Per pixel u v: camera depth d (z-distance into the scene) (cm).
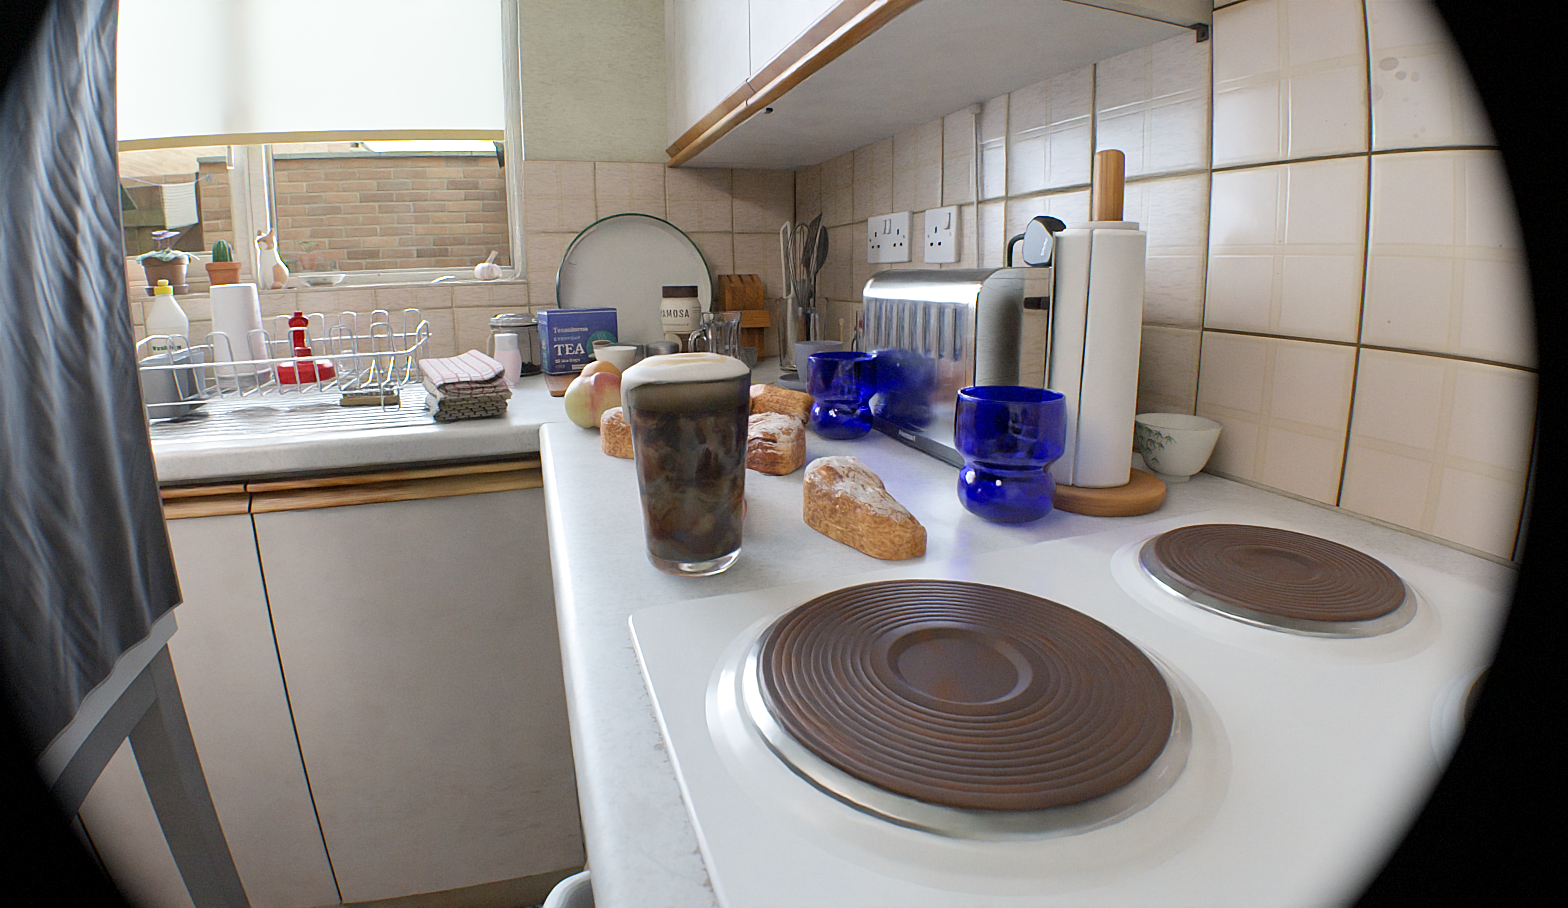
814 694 28.9
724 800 24.8
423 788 99.8
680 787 25.7
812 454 76.3
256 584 88.4
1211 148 62.6
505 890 113.6
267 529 87.8
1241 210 60.3
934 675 30.5
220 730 89.4
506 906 114.2
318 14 140.9
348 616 92.8
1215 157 62.2
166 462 81.2
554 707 104.0
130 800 86.3
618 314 153.1
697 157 139.8
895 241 119.7
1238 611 34.7
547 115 145.5
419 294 143.0
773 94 91.2
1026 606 36.0
